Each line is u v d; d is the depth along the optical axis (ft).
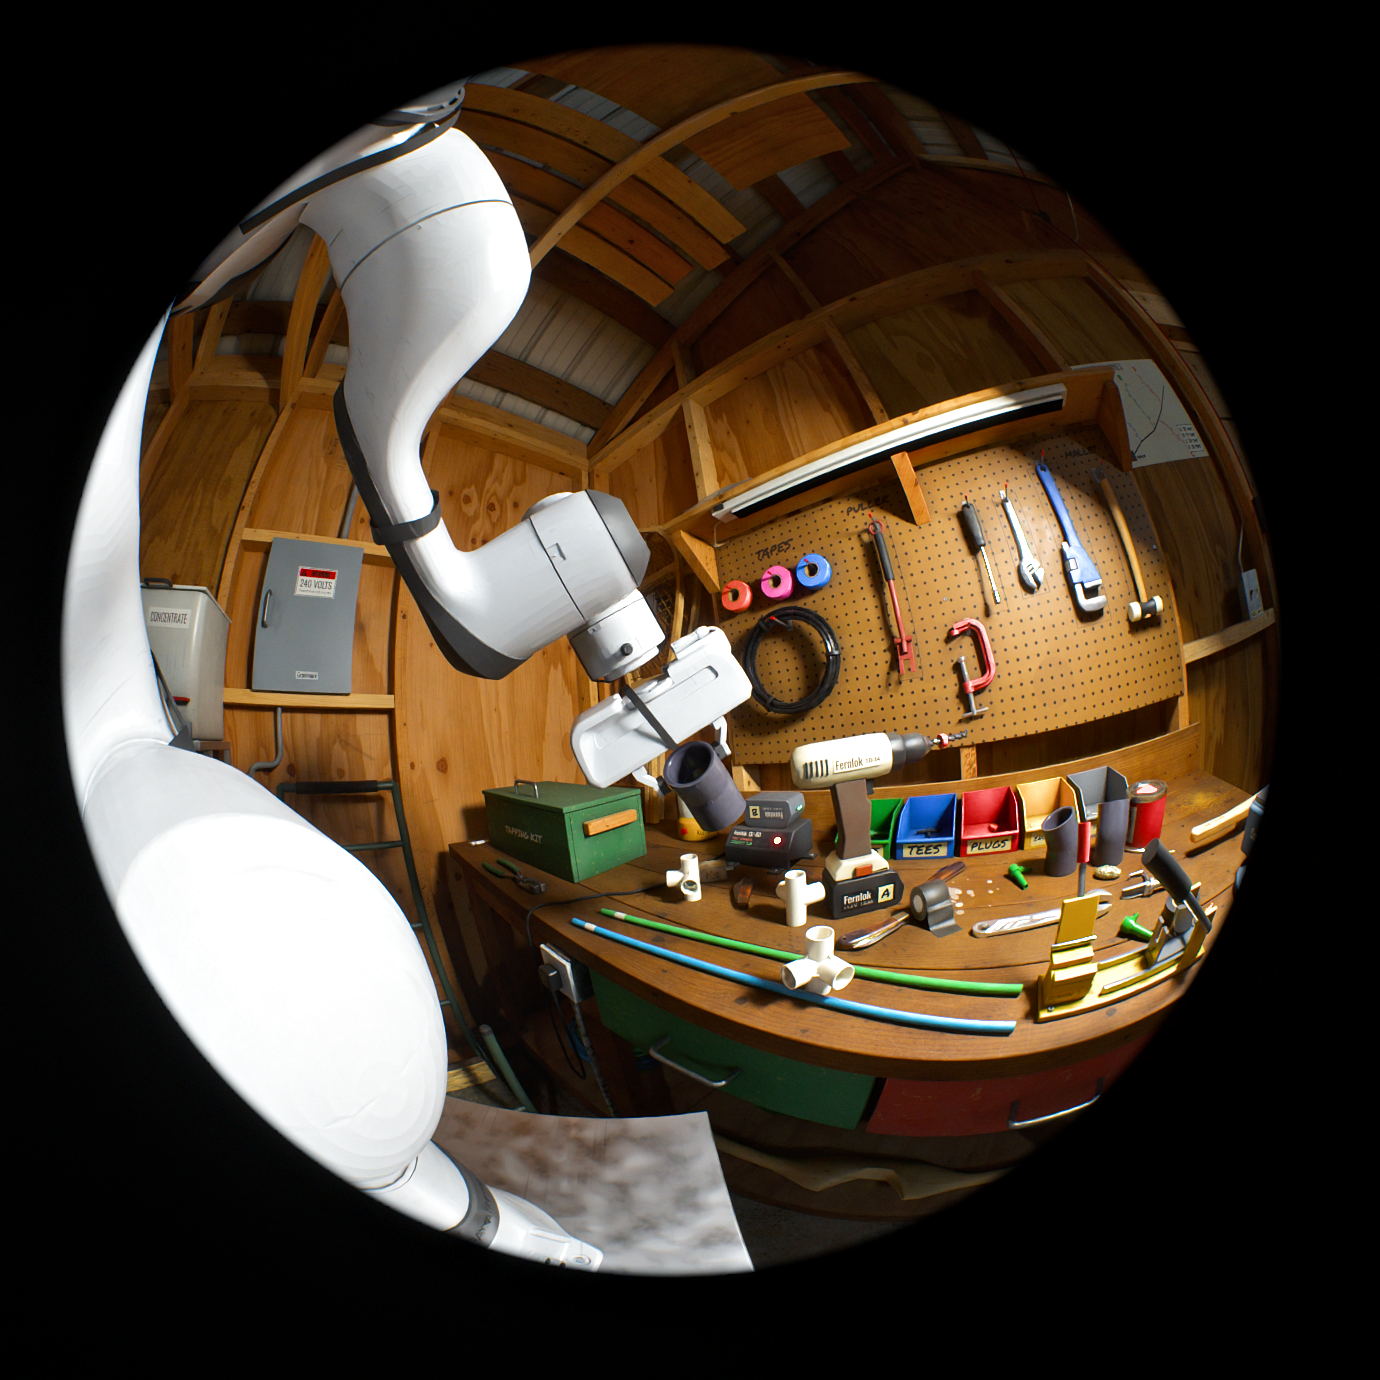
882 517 2.551
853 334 2.820
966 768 2.072
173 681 0.856
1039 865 1.090
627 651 1.118
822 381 3.136
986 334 1.812
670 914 1.727
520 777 4.111
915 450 1.997
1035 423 1.500
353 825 2.584
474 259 0.301
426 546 0.659
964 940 0.890
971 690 2.024
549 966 1.484
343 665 2.576
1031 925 0.724
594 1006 1.527
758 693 3.071
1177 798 0.571
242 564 1.968
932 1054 0.442
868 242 2.378
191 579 1.434
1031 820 1.563
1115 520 1.158
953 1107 0.287
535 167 0.972
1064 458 1.439
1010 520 1.825
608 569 0.851
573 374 4.559
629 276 2.419
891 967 0.932
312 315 1.379
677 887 2.077
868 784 1.560
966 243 1.462
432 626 0.764
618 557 0.848
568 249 1.982
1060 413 1.285
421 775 3.263
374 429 0.444
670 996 1.046
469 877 2.843
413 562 0.662
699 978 1.138
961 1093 0.305
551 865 2.371
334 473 2.791
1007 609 1.904
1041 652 1.720
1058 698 1.611
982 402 1.490
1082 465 1.331
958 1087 0.327
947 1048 0.435
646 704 1.262
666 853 2.744
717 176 2.138
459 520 4.022
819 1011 0.816
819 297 3.024
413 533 0.619
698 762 1.426
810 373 3.222
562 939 1.534
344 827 2.506
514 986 3.232
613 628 1.135
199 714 1.068
